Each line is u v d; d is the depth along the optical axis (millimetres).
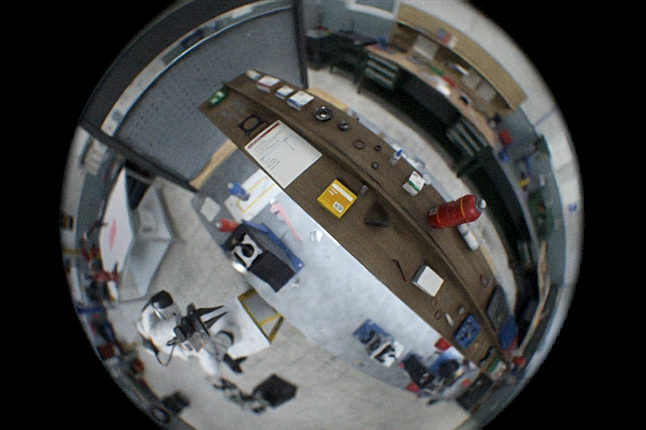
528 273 1272
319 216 431
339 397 1397
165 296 343
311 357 1539
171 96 375
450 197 927
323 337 788
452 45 663
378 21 1031
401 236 424
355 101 2105
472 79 909
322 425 1224
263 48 525
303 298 827
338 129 477
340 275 849
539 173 716
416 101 1947
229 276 1692
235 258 589
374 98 2132
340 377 1478
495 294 355
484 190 1716
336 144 467
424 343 764
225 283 1677
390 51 1192
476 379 1177
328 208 409
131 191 1503
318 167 454
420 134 2028
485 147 1169
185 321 303
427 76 1159
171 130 514
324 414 1306
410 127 2044
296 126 448
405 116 2081
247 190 918
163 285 1624
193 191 916
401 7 562
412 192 431
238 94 515
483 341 343
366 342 660
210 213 889
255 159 458
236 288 1671
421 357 736
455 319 377
